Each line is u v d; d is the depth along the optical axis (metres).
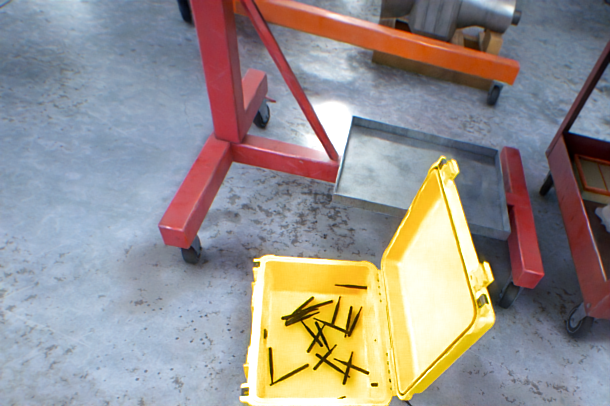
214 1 0.815
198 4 0.822
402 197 1.064
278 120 1.451
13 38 1.415
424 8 1.720
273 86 1.567
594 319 1.071
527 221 1.116
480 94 1.851
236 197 1.200
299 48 1.770
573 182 1.182
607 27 2.684
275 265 0.961
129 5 1.688
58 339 0.869
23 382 0.809
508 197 1.160
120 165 1.185
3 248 0.965
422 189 0.810
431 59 1.667
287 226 1.173
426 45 1.628
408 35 1.631
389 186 1.080
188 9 1.657
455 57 1.653
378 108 1.621
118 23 1.598
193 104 1.410
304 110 0.996
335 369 0.941
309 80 1.641
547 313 1.175
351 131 1.189
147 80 1.435
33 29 1.467
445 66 1.683
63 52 1.428
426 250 0.861
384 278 0.952
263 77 1.272
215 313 0.974
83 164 1.159
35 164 1.126
